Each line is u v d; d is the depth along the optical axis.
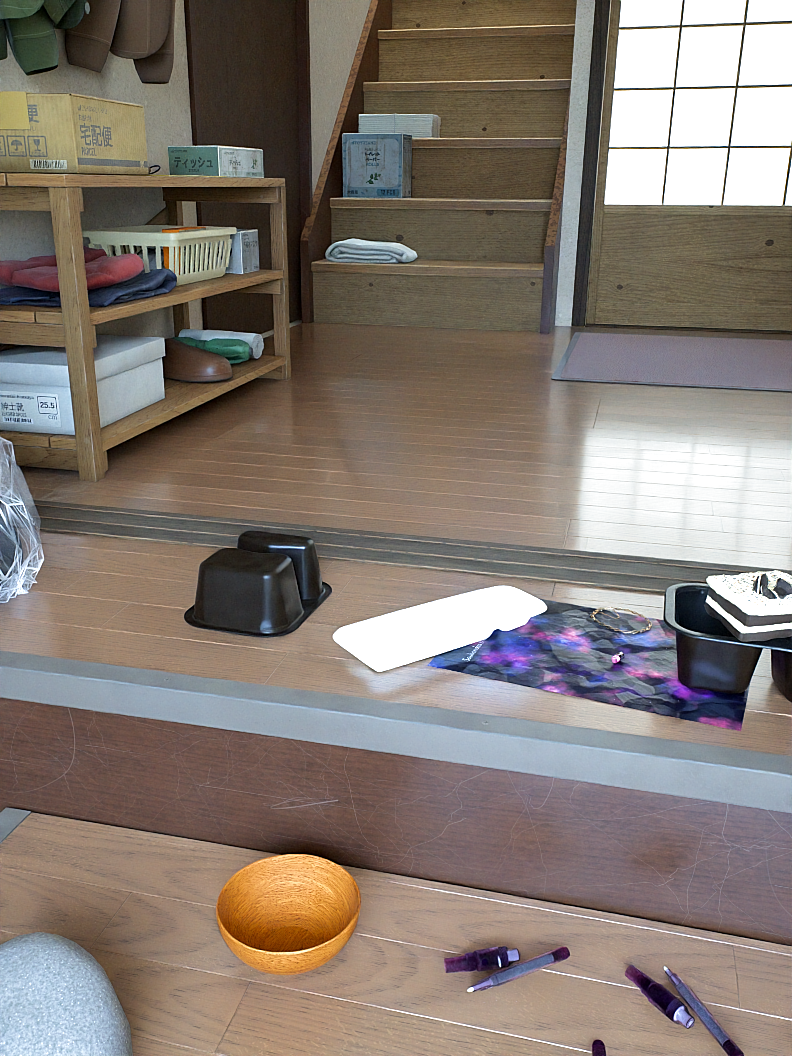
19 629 1.054
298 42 3.139
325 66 3.364
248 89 2.805
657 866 0.869
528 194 3.488
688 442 1.843
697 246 3.222
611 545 1.314
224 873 0.935
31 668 0.968
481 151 3.480
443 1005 0.789
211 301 2.686
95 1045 0.675
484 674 0.964
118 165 1.579
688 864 0.861
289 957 0.767
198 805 0.974
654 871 0.871
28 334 1.544
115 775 0.988
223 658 0.994
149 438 1.837
